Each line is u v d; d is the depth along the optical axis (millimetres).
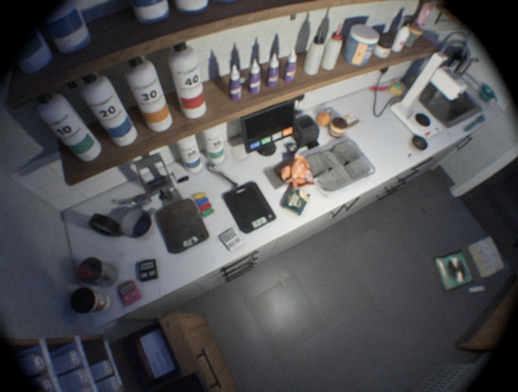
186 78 679
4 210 687
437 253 2005
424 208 2175
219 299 1814
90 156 733
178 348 878
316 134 1208
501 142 1629
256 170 1196
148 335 878
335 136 1279
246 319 1765
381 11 975
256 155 1231
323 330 1750
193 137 999
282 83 909
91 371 585
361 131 1319
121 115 684
